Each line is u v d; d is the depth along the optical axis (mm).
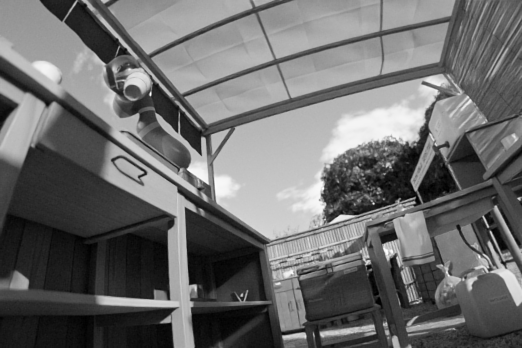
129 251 1132
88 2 1317
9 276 608
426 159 2931
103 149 575
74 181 559
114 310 635
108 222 795
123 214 759
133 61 959
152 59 1809
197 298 901
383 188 18993
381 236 1577
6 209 336
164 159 856
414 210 1201
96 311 636
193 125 2371
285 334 3717
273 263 4432
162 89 1944
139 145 750
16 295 322
